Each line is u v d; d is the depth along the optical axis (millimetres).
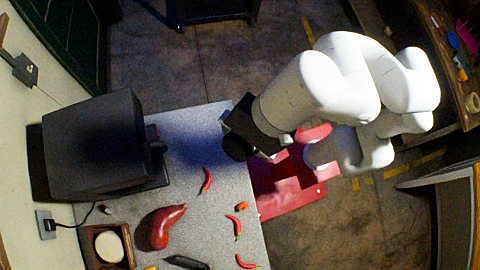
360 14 1974
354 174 794
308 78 310
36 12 629
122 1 2055
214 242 816
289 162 1338
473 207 999
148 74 1901
